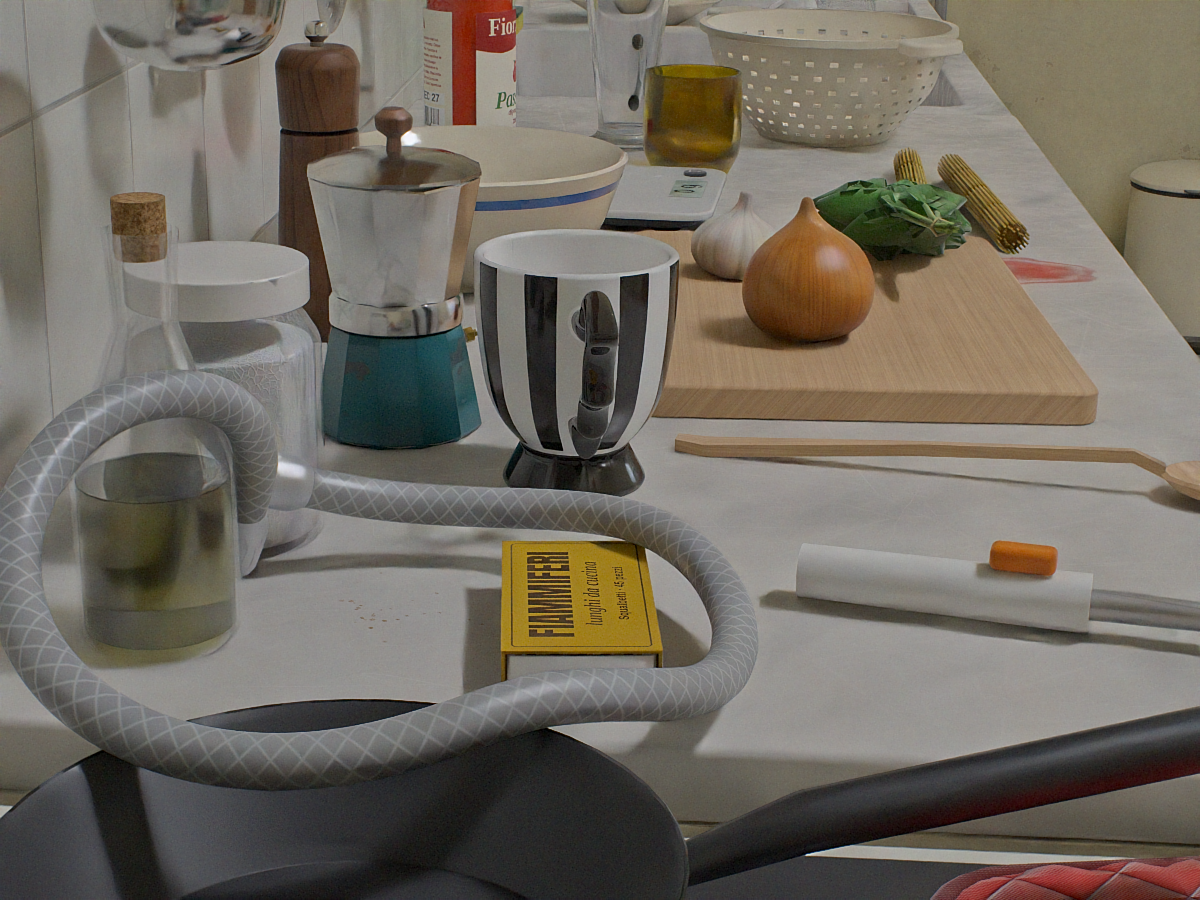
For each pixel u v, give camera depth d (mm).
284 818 648
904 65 1754
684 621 821
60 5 940
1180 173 4326
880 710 747
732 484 974
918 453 989
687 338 1147
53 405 950
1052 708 751
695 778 720
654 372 933
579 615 772
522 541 843
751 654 735
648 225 1472
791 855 587
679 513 936
